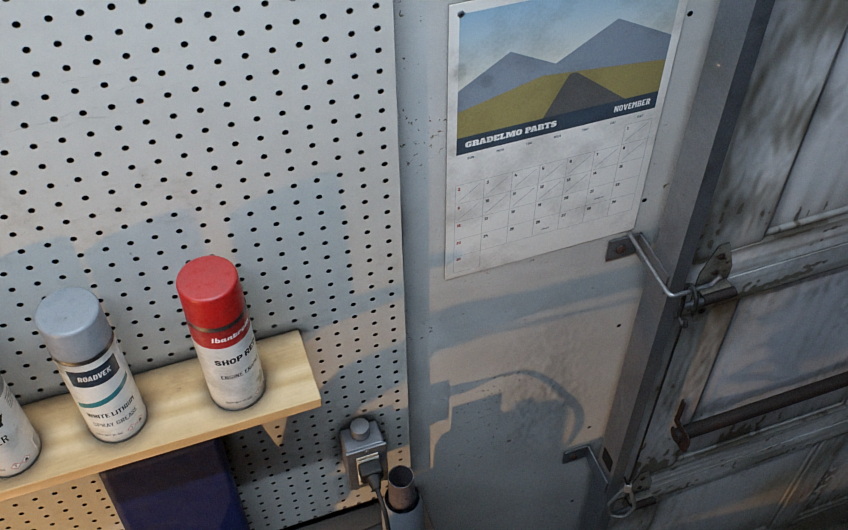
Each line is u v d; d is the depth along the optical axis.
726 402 1.837
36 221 0.943
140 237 1.006
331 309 1.207
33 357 1.083
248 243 1.068
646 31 1.072
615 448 1.689
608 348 1.579
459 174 1.139
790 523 2.523
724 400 1.827
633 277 1.445
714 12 1.092
